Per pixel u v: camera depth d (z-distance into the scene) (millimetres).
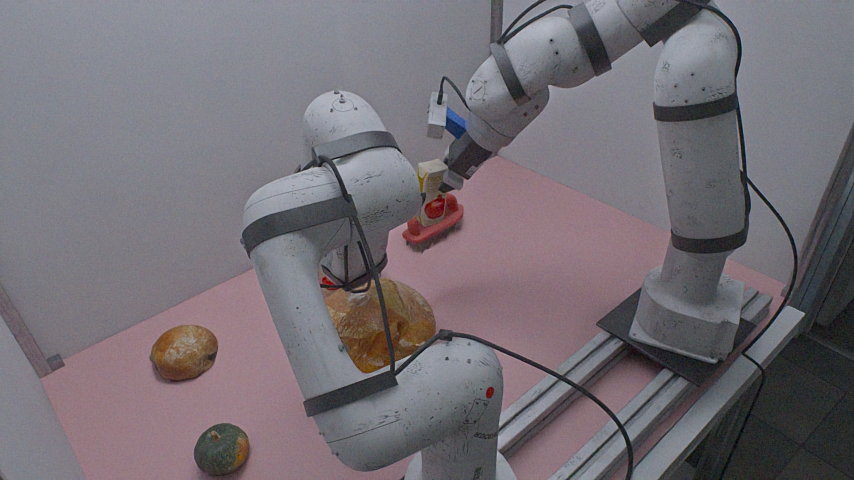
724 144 644
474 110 813
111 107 891
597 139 1277
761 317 1010
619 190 1289
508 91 767
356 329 923
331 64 1113
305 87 1097
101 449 862
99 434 883
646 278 934
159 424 894
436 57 1280
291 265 509
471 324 1040
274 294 513
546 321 1038
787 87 952
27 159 847
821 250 1895
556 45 720
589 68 755
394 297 971
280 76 1054
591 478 750
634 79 1151
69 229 926
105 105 885
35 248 905
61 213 908
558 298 1085
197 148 1009
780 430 1789
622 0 696
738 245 705
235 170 1074
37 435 572
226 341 1030
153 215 1008
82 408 924
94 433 885
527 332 1019
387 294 966
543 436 850
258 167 1103
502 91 771
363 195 548
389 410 499
